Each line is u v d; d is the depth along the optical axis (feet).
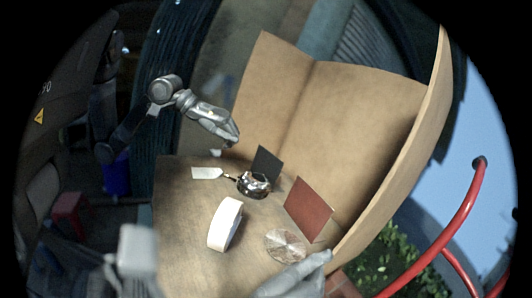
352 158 1.513
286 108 2.033
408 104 0.910
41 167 0.323
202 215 1.169
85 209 2.773
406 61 3.889
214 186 1.519
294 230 1.394
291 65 1.602
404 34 2.463
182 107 1.011
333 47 3.116
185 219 1.077
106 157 1.150
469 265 13.739
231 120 1.197
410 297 1.382
